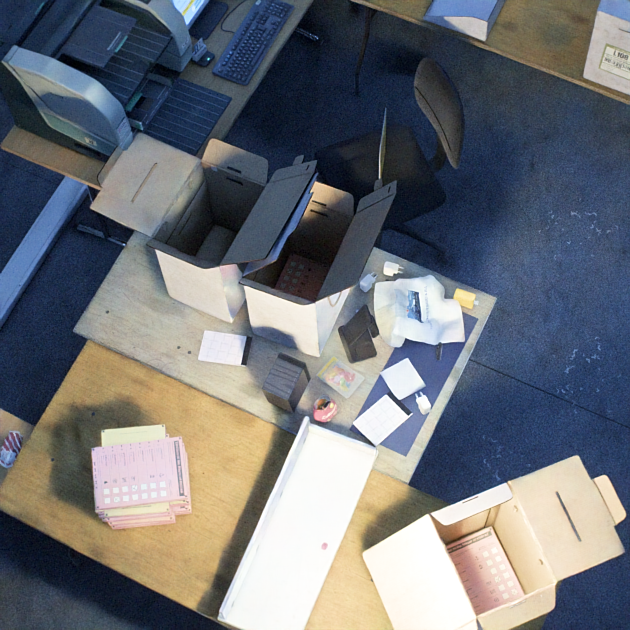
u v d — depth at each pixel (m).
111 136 4.459
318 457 4.085
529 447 4.915
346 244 3.953
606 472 4.854
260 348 4.305
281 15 5.007
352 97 5.719
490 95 5.705
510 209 5.420
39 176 5.576
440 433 4.956
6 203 5.516
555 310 5.189
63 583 4.711
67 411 4.216
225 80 4.886
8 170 5.598
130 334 4.344
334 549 3.940
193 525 4.020
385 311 4.321
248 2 5.070
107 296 4.415
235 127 5.661
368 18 5.373
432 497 4.041
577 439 4.923
